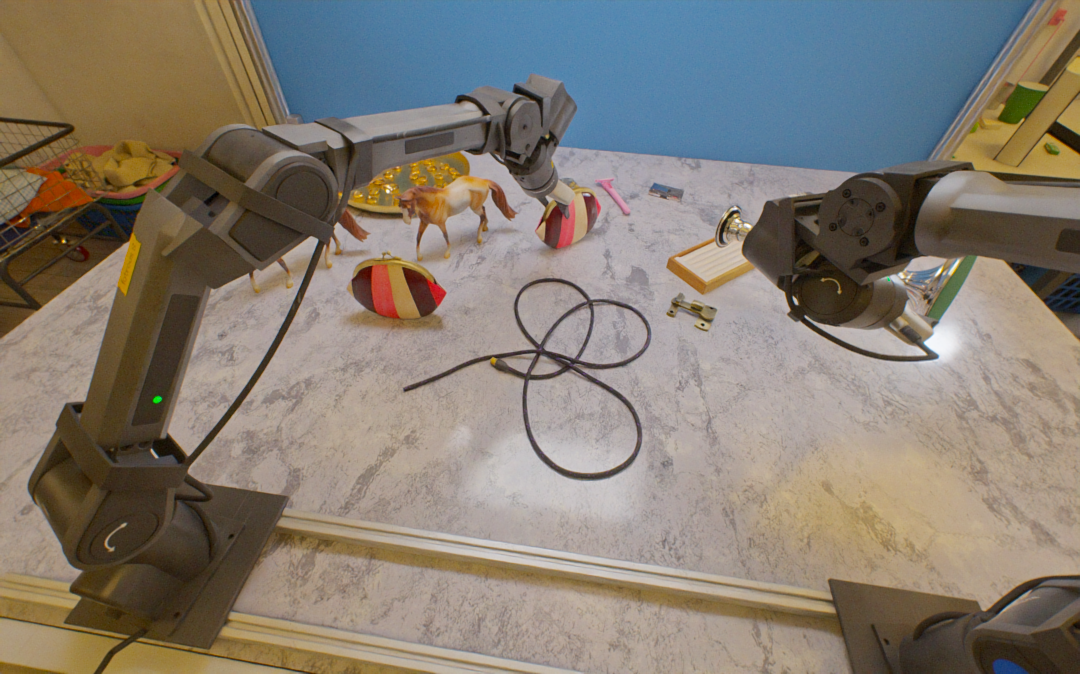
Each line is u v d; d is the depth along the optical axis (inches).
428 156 17.05
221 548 17.42
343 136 14.01
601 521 19.75
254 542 17.79
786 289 15.22
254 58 41.92
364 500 20.10
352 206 36.64
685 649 16.62
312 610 17.15
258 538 17.90
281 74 43.80
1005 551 19.34
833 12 34.73
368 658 15.53
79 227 94.14
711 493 20.76
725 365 26.09
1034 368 26.57
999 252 10.20
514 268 31.70
